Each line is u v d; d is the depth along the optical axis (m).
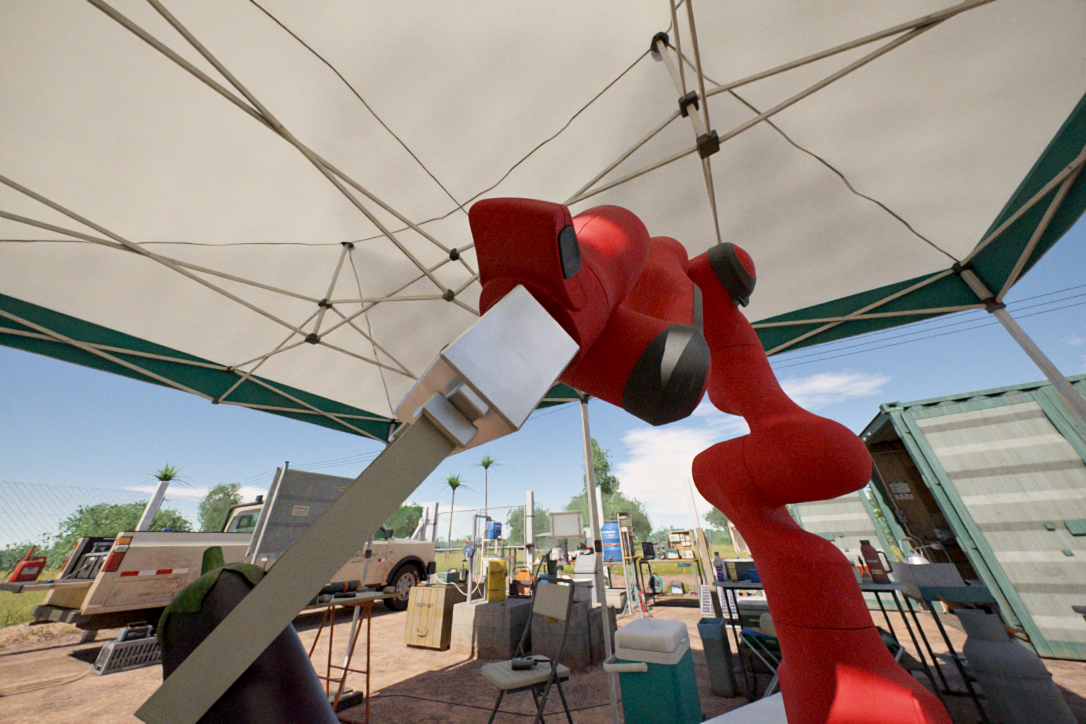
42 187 1.484
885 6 1.143
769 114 1.049
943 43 1.160
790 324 2.116
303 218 2.094
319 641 4.514
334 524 0.124
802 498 0.473
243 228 2.051
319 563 0.119
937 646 3.451
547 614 1.906
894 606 5.085
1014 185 1.443
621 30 1.431
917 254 1.844
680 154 1.145
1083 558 3.083
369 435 3.387
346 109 1.419
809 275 2.015
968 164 1.434
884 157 1.536
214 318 2.330
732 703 2.396
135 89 1.204
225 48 1.154
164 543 4.275
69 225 1.710
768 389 0.542
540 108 1.549
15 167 1.365
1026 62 1.128
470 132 1.533
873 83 1.333
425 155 1.575
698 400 0.298
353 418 3.338
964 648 2.014
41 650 4.553
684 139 1.720
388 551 6.738
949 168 1.476
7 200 1.502
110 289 2.000
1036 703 1.756
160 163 1.497
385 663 3.523
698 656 3.399
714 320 0.623
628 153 1.307
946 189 1.551
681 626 1.564
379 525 0.130
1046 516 3.274
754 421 0.522
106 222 1.753
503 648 3.481
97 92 1.200
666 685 1.326
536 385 0.163
